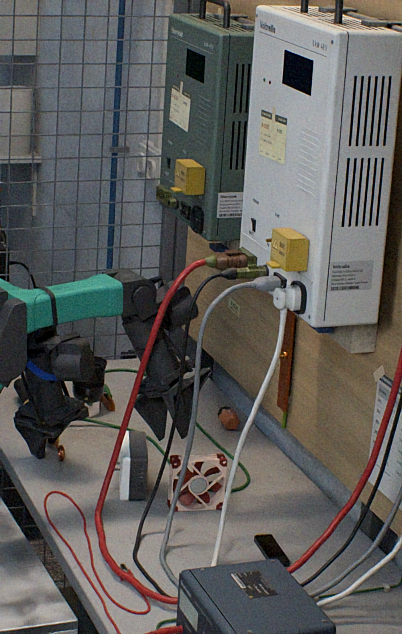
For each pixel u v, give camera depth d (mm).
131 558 2266
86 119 4000
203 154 2560
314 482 2723
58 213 4323
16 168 4792
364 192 2113
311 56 2101
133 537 2334
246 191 2360
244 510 2454
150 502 2343
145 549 2298
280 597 1950
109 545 2303
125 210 3713
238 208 2569
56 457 2610
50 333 2519
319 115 2088
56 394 2508
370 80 2061
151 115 3485
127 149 3652
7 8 4369
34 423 2519
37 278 4600
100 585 2174
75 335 2478
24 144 4462
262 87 2274
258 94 2291
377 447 2126
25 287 4756
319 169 2099
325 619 1900
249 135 2335
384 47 2051
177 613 2026
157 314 2339
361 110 2070
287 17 2174
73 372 2450
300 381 2575
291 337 2572
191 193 2555
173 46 2674
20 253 4797
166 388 2370
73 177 4151
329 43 2043
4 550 2339
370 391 2323
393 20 2181
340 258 2133
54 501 2440
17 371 2240
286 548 2330
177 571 2235
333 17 2183
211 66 2500
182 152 2660
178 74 2657
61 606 2182
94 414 2800
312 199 2127
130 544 2311
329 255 2128
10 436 2685
